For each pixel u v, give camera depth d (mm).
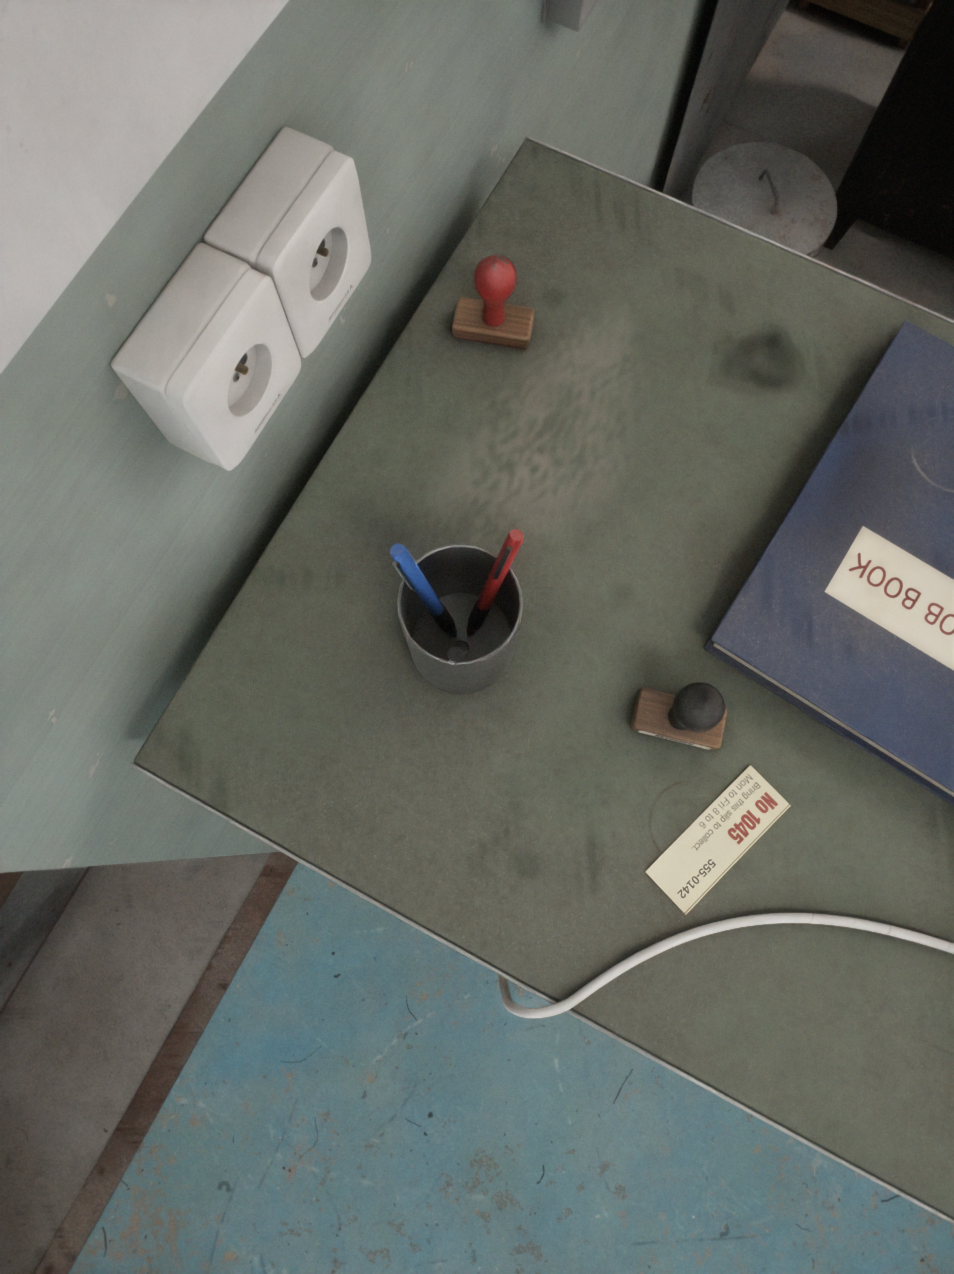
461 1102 1356
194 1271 1293
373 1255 1299
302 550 591
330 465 608
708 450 611
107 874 1446
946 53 1301
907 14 1830
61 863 600
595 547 592
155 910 1431
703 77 1326
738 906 531
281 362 454
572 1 652
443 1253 1300
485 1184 1325
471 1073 1367
